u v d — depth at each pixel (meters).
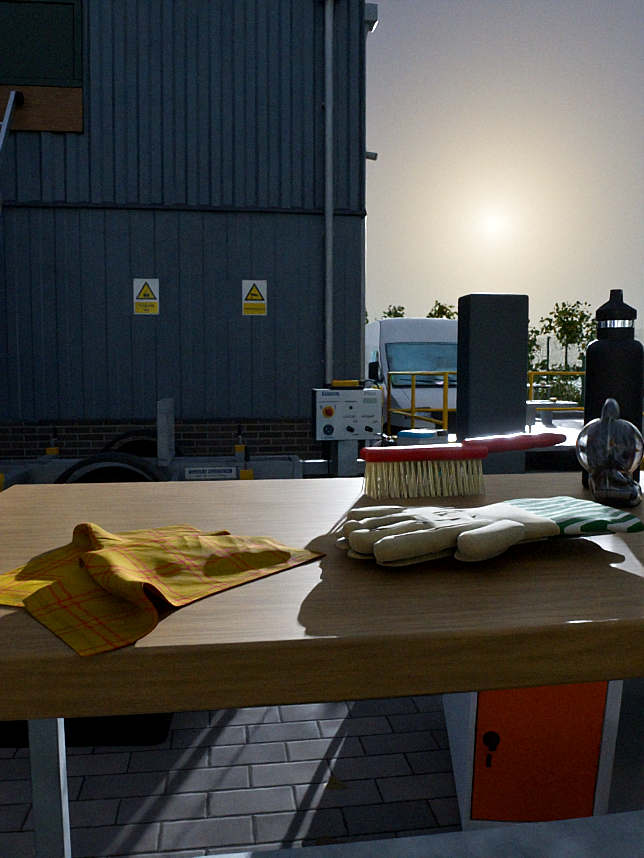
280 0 5.773
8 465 4.029
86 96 5.639
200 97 5.768
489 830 1.060
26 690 0.379
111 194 5.733
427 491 0.855
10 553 0.586
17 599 0.464
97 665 0.383
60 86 5.550
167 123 5.721
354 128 5.942
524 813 1.504
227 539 0.576
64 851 0.938
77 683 0.382
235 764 1.804
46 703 0.381
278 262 5.970
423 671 0.411
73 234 5.719
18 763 1.793
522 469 2.887
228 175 5.854
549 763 1.470
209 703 0.394
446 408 6.896
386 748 1.883
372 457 0.842
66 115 5.582
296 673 0.400
